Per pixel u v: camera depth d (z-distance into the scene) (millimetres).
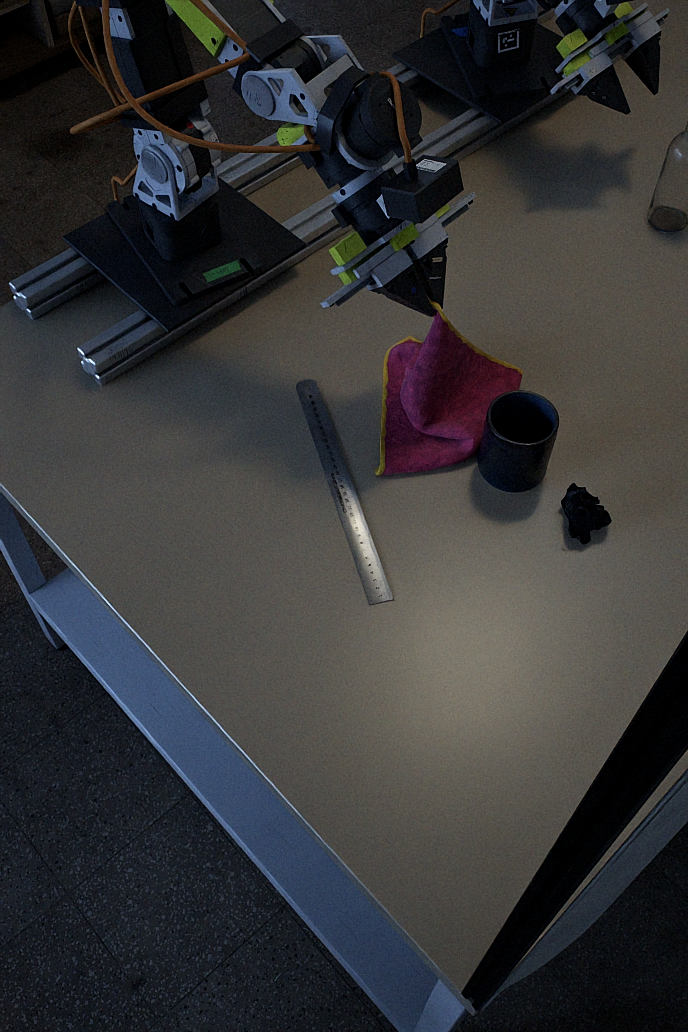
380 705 1034
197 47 2981
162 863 1698
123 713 1844
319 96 970
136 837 1722
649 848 609
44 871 1691
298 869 1469
